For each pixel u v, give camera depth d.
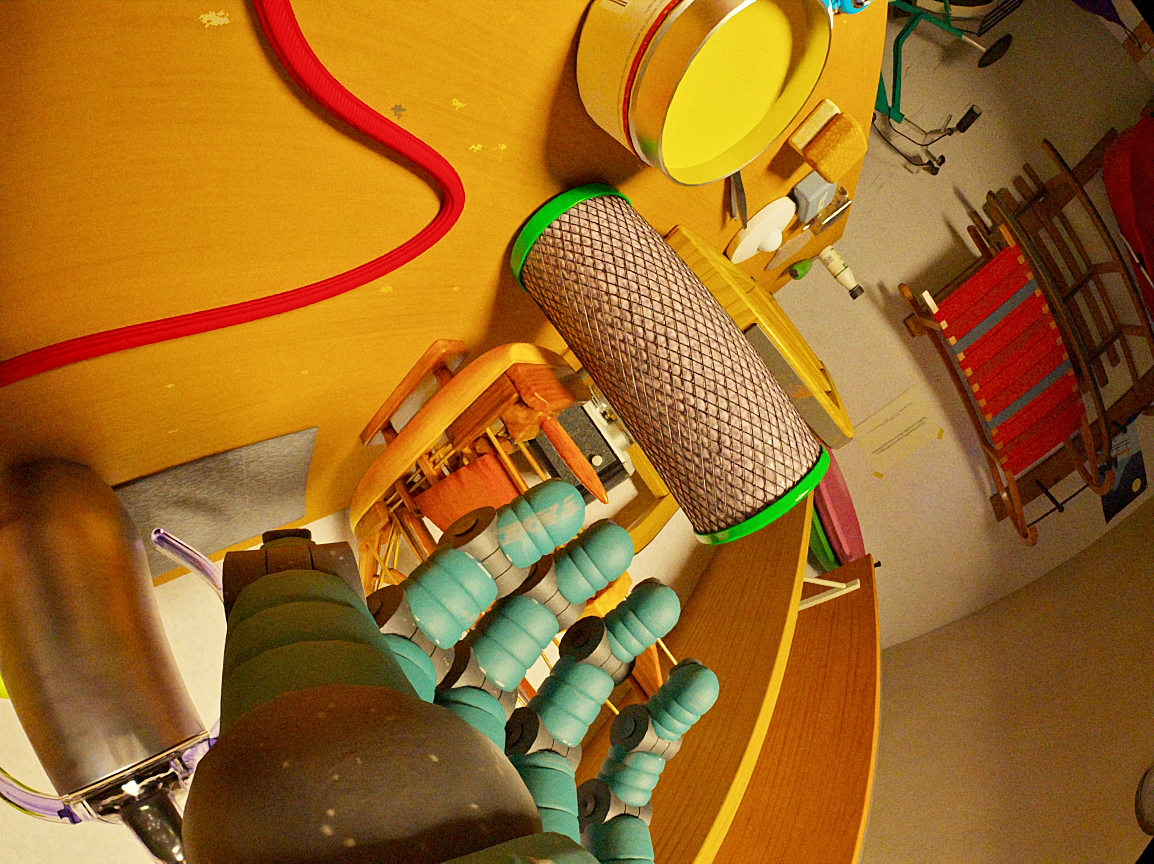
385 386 0.209
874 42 0.106
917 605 1.072
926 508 1.019
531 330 0.260
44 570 0.051
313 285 0.112
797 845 0.253
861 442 1.153
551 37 0.076
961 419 0.880
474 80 0.081
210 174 0.060
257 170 0.068
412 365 0.208
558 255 0.147
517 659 0.073
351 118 0.068
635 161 0.151
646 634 0.080
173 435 0.120
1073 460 0.521
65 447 0.076
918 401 0.980
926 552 1.034
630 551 0.085
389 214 0.110
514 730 0.070
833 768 0.332
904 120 0.578
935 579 1.013
